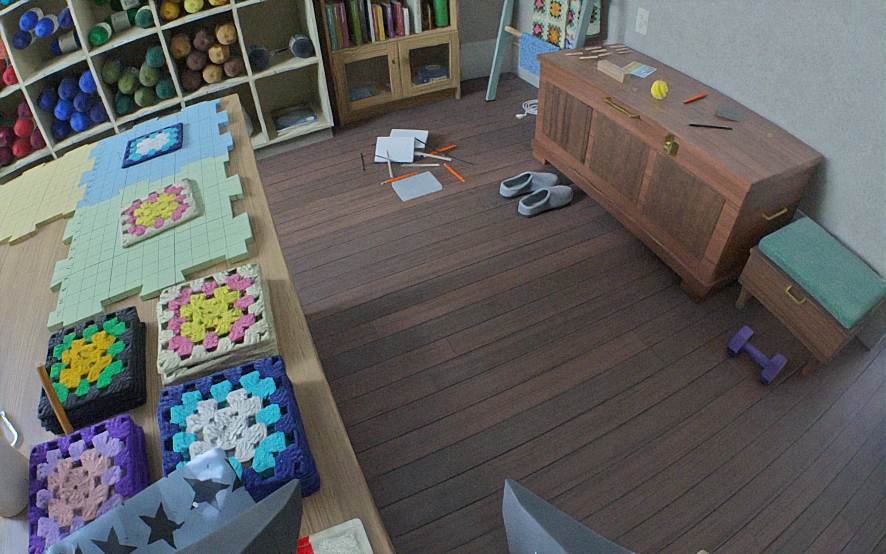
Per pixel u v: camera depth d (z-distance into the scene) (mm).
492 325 1488
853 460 1033
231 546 76
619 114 1547
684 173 1363
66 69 1810
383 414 1287
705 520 1004
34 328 534
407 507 1099
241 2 1765
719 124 1373
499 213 1884
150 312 545
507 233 1795
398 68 2370
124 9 1732
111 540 311
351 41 2303
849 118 1154
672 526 1007
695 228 1398
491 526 1055
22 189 809
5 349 508
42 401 412
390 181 2071
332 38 2157
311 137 2362
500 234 1793
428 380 1359
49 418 404
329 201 2004
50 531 311
